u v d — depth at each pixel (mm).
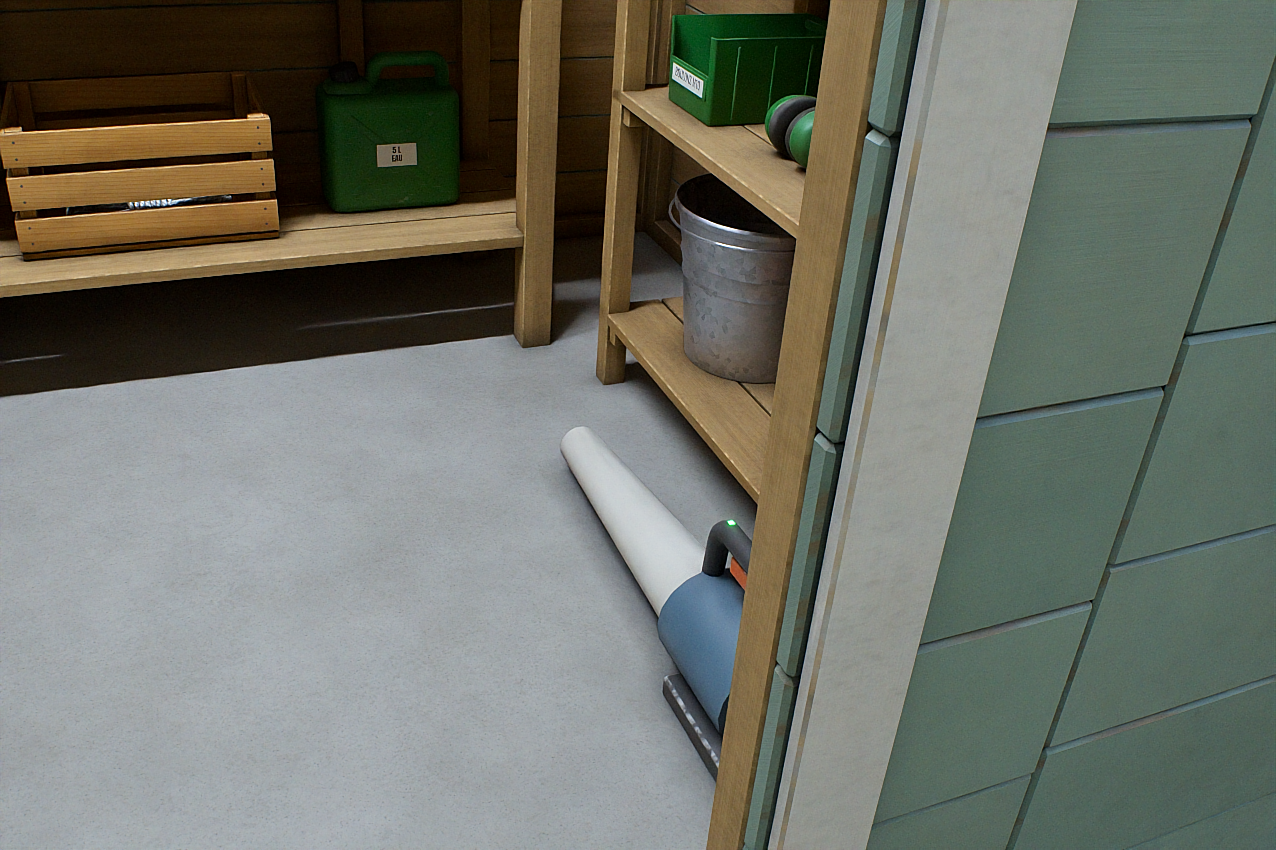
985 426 492
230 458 1788
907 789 610
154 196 1850
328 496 1721
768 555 527
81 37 2078
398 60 2026
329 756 1297
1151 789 722
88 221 1829
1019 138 405
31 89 1961
